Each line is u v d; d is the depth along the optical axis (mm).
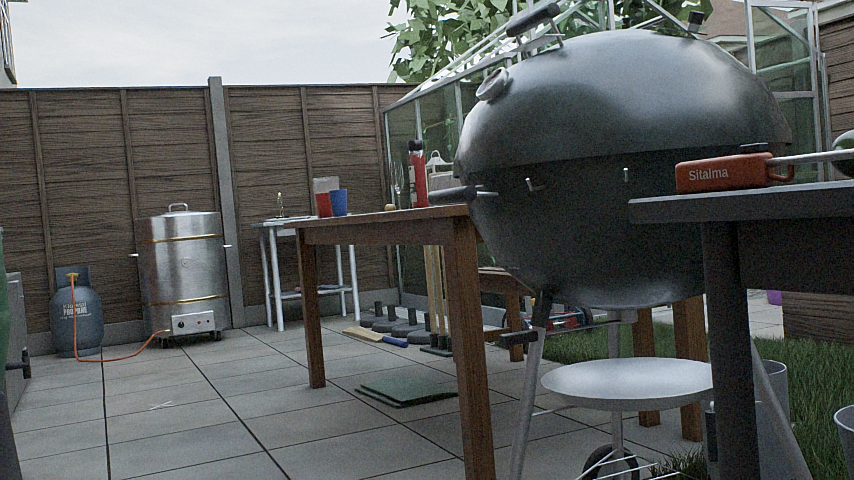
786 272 747
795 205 659
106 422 3072
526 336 1298
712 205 747
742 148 769
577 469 2058
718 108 1121
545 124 1156
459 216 1898
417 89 6095
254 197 5734
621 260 1172
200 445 2613
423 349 4016
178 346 4987
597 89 1133
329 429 2671
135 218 5385
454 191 1220
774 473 1712
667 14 5448
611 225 1147
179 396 3436
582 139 1118
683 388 1384
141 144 5421
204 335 5414
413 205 2180
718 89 1134
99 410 3295
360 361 3899
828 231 700
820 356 2840
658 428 2355
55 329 4876
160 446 2644
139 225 4918
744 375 817
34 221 5154
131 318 5391
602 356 3345
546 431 2425
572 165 1138
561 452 2209
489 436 1927
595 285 1227
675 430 2321
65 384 3982
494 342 4108
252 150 5731
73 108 5251
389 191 5970
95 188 5303
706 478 1917
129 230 5390
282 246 5820
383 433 2563
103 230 5324
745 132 1124
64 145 5227
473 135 1284
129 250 5387
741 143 1120
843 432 1471
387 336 4483
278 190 5808
